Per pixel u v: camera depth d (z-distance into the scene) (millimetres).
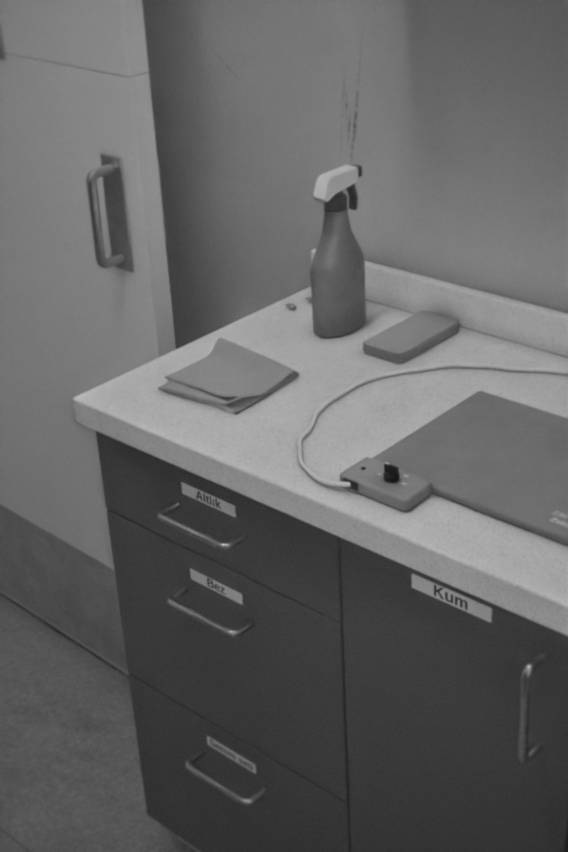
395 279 1972
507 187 1804
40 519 2660
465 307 1900
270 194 2125
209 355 1839
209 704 1897
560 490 1471
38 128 2146
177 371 1800
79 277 2225
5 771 2426
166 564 1831
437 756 1584
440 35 1783
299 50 1965
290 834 1883
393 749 1638
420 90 1841
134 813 2314
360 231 2022
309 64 1962
